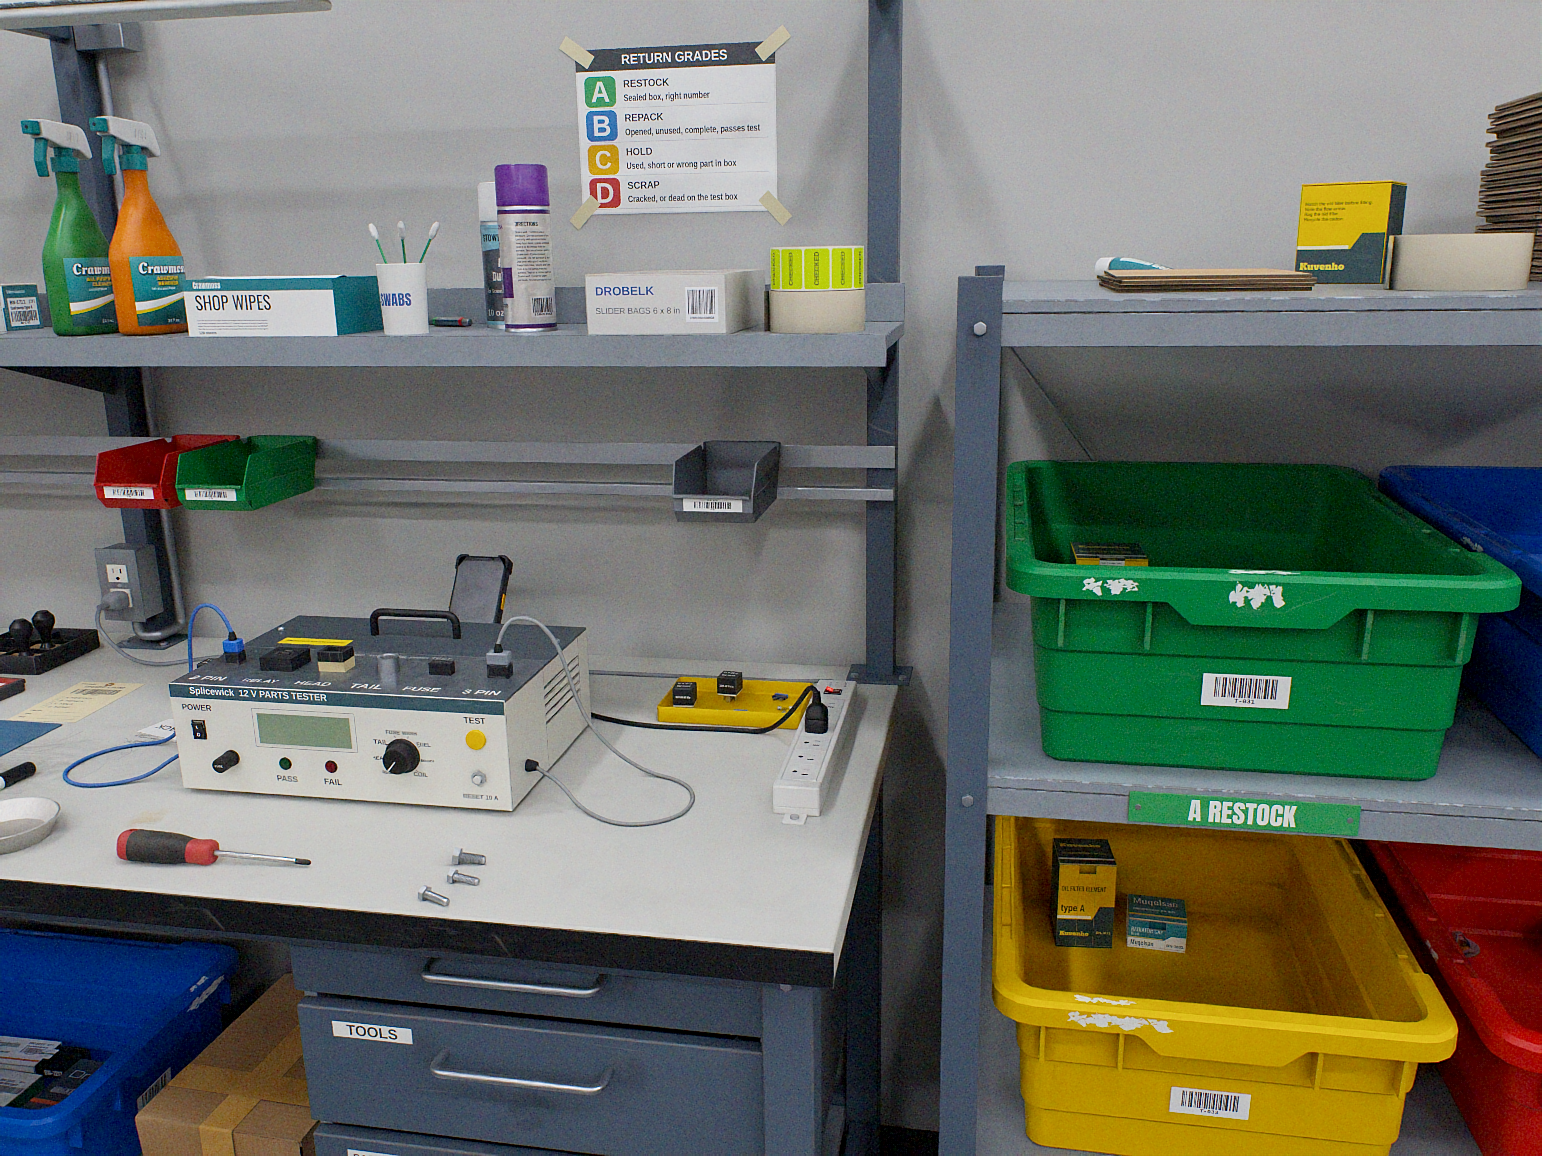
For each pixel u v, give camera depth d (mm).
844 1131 1947
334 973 1291
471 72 1724
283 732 1375
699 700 1682
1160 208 1603
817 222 1688
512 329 1542
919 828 1886
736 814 1347
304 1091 1676
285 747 1380
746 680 1702
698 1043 1234
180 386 1931
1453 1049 1171
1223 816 1134
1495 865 1667
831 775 1422
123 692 1758
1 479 1928
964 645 1136
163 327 1620
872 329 1486
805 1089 1177
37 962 2087
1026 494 1489
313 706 1360
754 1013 1207
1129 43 1561
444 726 1335
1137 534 1646
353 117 1772
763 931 1114
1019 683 1414
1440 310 997
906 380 1719
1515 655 1218
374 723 1350
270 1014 1850
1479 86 1502
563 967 1206
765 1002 1161
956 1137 1270
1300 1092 1224
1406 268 1099
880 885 1835
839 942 1130
